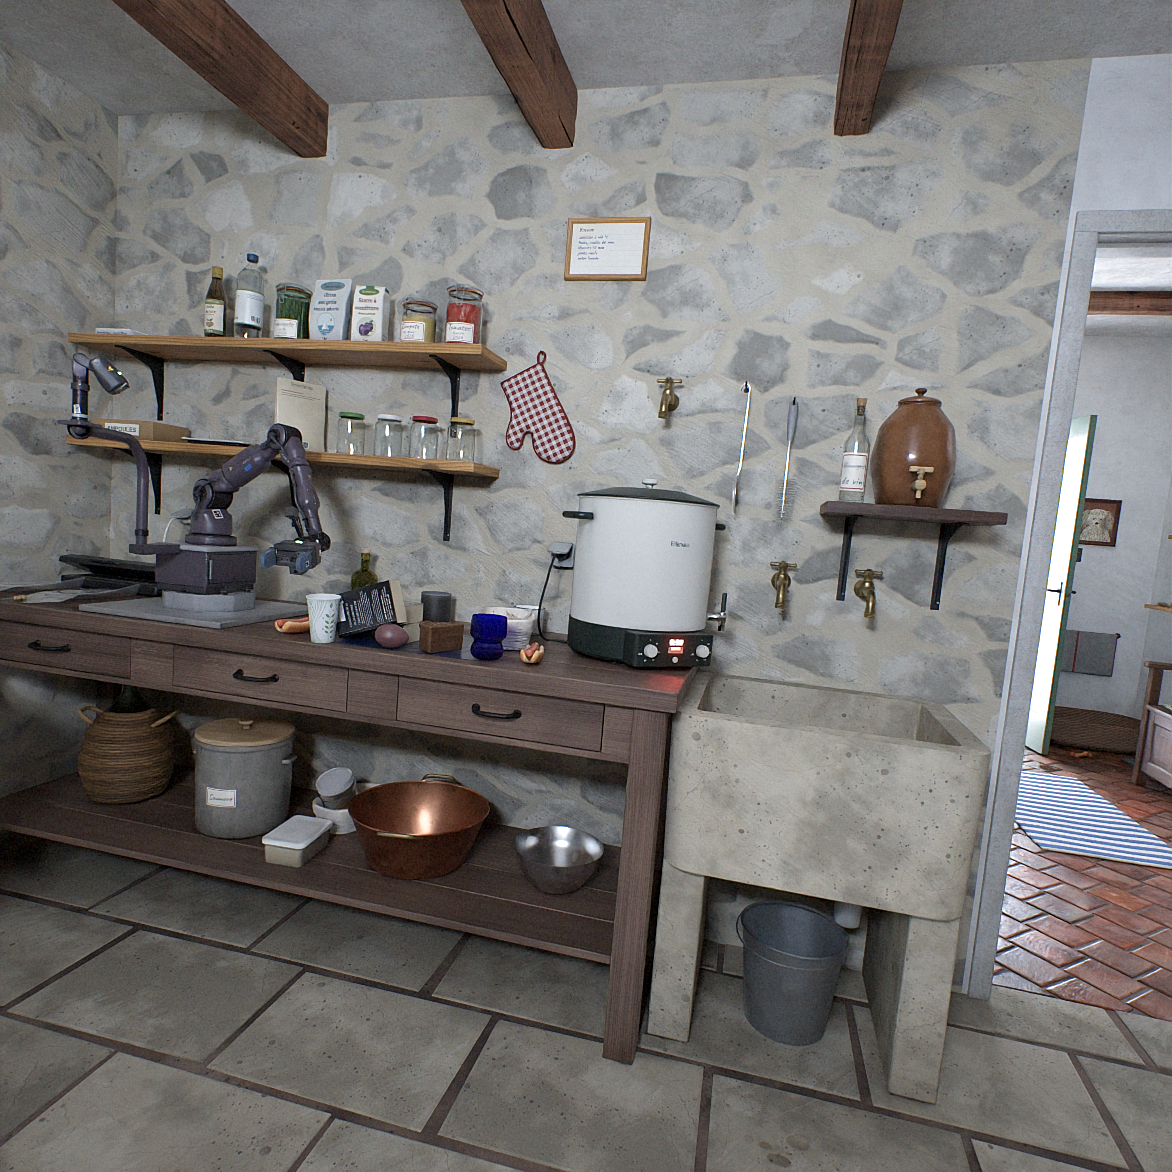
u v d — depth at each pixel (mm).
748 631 2113
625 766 2230
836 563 2043
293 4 1860
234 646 1807
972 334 1922
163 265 2494
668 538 1755
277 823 2144
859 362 1992
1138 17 1674
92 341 2336
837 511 1808
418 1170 1359
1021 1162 1493
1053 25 1718
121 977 1823
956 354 1934
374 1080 1564
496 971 1969
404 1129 1451
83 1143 1361
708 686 2042
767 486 2072
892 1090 1640
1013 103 1863
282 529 2457
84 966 1854
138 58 2152
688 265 2081
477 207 2217
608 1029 1669
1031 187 1866
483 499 2279
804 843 1585
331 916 2167
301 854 1938
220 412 2482
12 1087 1474
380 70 2107
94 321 2484
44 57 2189
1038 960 2245
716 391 2087
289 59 2092
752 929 1939
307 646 1758
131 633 1878
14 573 2306
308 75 2162
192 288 2474
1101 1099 1693
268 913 2156
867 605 1874
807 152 1986
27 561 2343
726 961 2102
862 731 1992
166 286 2497
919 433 1774
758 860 1613
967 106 1888
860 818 1551
